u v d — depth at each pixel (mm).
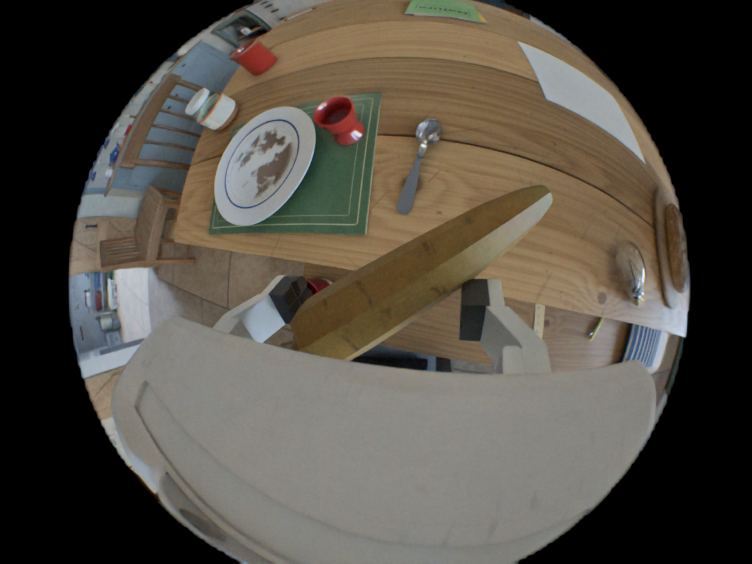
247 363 55
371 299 81
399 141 257
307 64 275
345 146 267
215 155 330
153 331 73
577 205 211
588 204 206
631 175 165
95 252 618
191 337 68
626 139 146
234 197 300
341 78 265
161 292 1515
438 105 241
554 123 202
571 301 224
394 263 81
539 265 233
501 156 231
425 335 569
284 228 293
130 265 758
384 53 245
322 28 260
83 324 1066
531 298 238
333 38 259
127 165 290
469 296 75
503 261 243
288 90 286
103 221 651
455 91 232
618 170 176
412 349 578
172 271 1432
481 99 226
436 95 239
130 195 896
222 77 1059
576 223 214
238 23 673
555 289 229
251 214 288
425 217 259
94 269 636
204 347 62
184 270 1377
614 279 202
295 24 273
